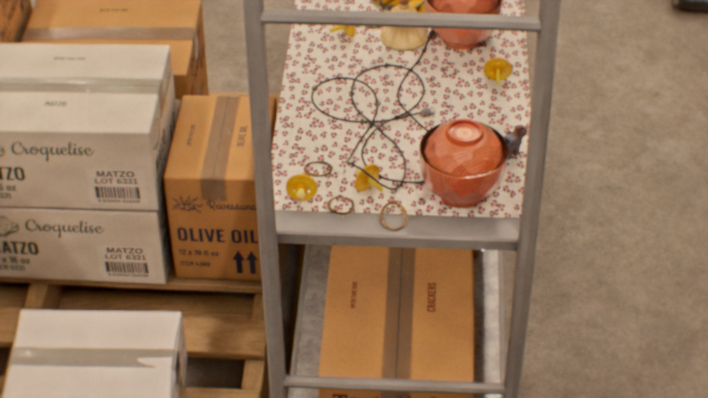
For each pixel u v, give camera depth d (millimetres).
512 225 2154
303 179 2170
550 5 1814
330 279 2639
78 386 2669
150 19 3246
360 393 2475
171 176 2877
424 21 1848
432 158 2121
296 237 2152
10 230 2967
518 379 2295
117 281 3050
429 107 2362
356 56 2466
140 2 3299
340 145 2292
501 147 2142
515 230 2146
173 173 2884
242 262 3020
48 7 3292
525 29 1846
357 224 2158
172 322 2792
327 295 2609
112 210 2922
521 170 2245
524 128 2254
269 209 2078
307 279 2936
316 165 2256
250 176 2874
